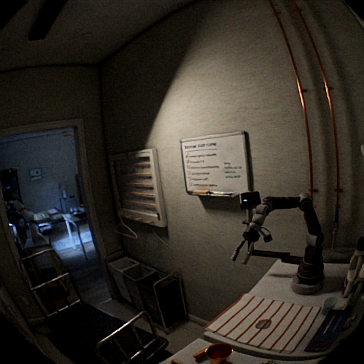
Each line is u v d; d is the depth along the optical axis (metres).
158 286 1.966
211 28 1.228
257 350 0.503
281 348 0.466
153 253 2.043
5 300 0.897
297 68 0.941
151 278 1.920
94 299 2.259
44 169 6.107
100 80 2.251
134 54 1.787
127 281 1.962
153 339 1.237
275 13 0.880
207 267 1.595
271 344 0.510
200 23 1.273
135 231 2.186
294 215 1.097
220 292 1.544
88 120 2.174
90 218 2.173
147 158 1.843
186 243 1.705
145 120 1.801
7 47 0.948
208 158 1.428
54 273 2.290
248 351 0.523
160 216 1.783
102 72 2.212
